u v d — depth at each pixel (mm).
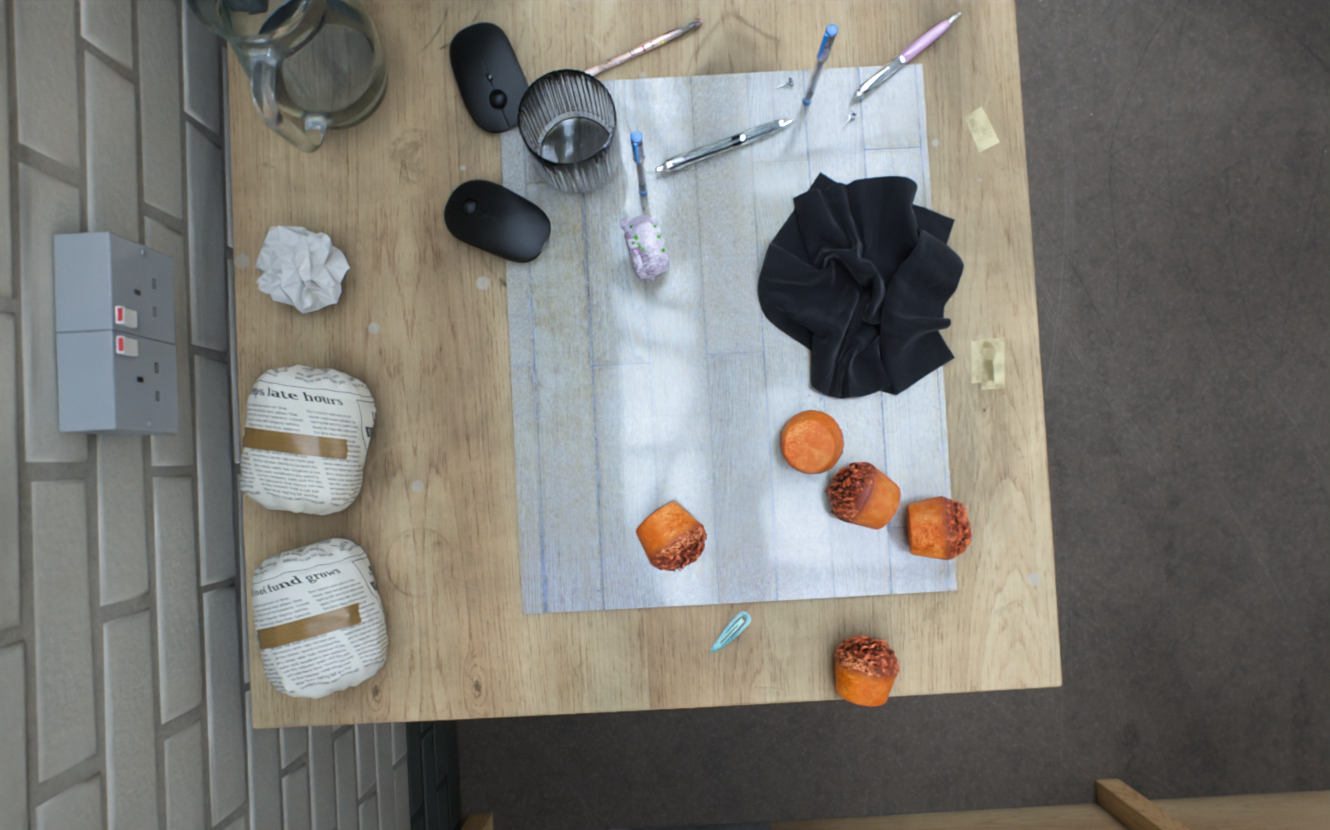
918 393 865
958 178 875
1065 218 1761
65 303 657
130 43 771
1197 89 1769
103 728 692
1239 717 1727
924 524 811
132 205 762
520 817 1722
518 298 868
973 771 1724
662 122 874
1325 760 1724
